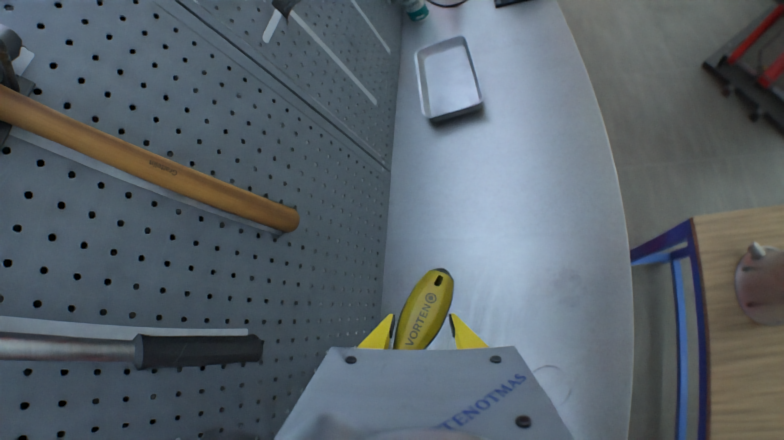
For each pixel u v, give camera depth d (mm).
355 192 503
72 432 110
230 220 281
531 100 526
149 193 204
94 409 129
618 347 329
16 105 95
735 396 268
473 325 455
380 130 607
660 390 791
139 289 186
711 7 1020
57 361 107
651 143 1113
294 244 363
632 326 329
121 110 180
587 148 445
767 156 759
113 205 174
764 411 230
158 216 210
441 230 540
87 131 139
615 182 405
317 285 394
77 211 148
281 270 338
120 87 177
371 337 189
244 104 304
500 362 127
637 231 1058
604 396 314
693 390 713
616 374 317
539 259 436
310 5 416
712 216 387
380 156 599
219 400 231
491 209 504
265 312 307
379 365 133
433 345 476
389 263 571
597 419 306
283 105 362
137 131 194
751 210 340
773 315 254
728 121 900
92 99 157
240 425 263
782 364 237
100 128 164
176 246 223
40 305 125
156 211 209
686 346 719
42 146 124
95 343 131
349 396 107
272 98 344
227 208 254
